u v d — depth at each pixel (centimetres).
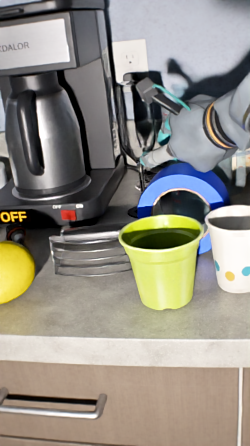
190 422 55.8
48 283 62.5
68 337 51.3
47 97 74.7
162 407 55.5
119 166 93.6
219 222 57.3
